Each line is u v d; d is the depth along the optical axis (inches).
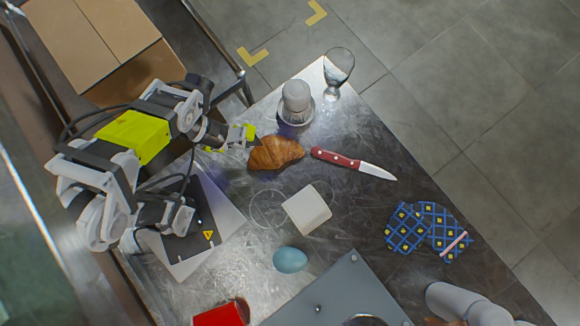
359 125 30.96
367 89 68.76
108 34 26.23
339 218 28.98
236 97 47.84
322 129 30.94
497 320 18.67
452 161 64.79
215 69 33.96
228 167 30.27
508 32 71.35
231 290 27.75
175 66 30.08
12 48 36.87
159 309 25.97
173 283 27.97
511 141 65.49
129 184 15.55
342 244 28.46
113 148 15.68
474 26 71.85
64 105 33.39
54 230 8.06
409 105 67.73
